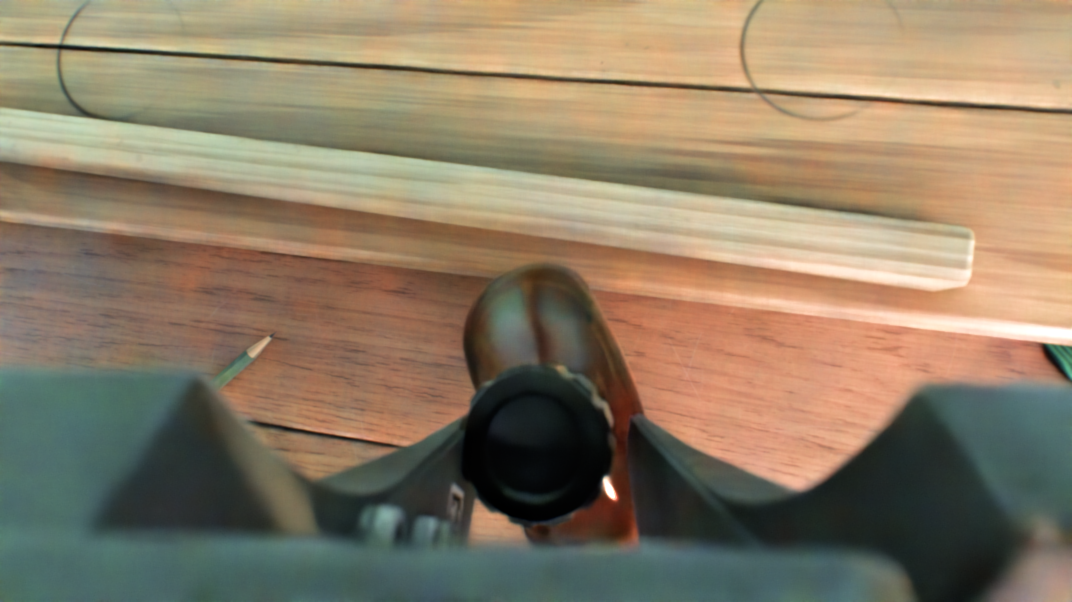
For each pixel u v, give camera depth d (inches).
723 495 3.04
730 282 9.72
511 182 9.43
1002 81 9.46
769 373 12.52
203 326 14.44
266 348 14.15
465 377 13.41
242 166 10.11
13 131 10.83
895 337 12.25
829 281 9.51
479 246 10.37
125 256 14.93
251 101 11.28
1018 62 9.45
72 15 12.06
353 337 13.88
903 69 9.69
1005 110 9.45
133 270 14.86
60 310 15.03
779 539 2.34
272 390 14.02
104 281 14.94
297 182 9.94
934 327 9.60
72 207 11.59
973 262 9.24
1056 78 9.35
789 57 9.96
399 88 10.89
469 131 10.61
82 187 11.61
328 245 10.78
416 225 10.57
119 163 10.48
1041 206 9.19
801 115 9.84
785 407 12.41
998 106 9.51
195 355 14.39
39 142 10.73
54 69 11.98
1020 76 9.43
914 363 12.15
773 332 12.59
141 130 10.47
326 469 13.64
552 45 10.56
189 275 14.63
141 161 10.40
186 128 11.42
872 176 9.58
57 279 15.14
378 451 13.52
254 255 14.44
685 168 10.01
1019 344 11.92
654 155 10.11
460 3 10.89
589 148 10.28
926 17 9.72
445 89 10.76
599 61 10.41
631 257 9.99
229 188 10.48
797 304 9.59
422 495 3.63
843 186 9.63
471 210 9.48
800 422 12.34
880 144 9.62
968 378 11.98
